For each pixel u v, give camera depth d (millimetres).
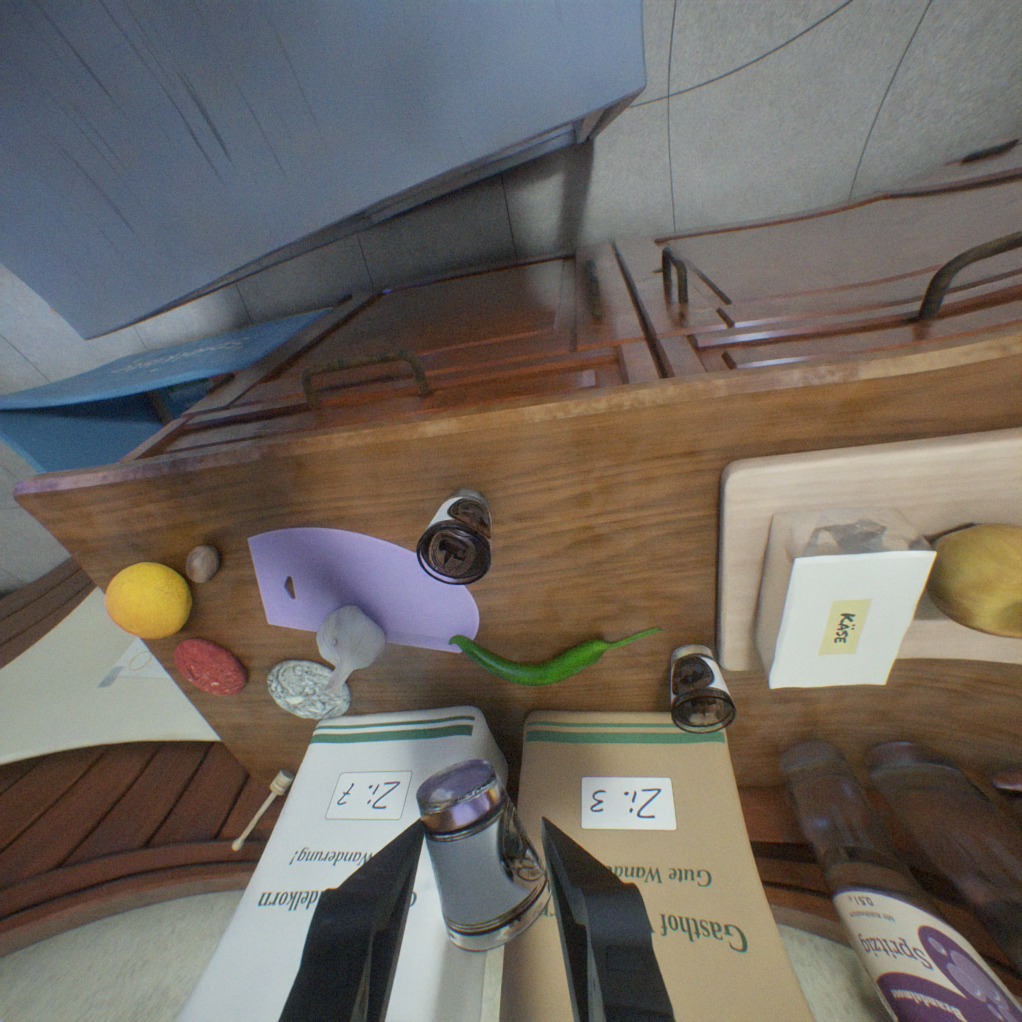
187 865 661
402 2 303
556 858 205
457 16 302
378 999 179
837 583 323
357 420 468
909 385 315
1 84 359
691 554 404
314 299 1224
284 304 1237
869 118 948
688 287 613
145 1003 608
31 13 341
